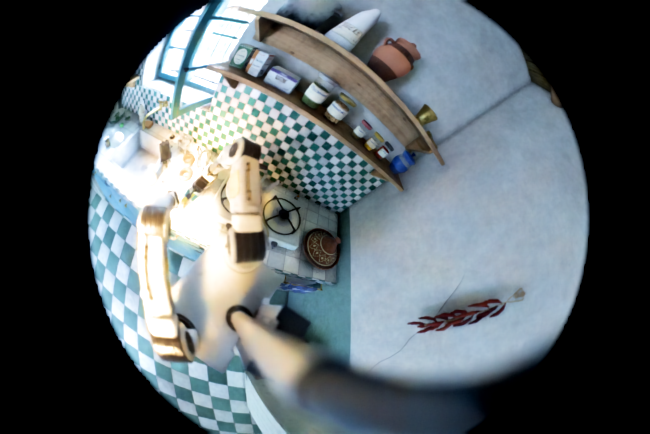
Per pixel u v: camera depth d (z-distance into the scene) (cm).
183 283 27.2
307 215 114.2
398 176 89.8
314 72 50.6
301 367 5.9
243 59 32.1
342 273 103.7
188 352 12.6
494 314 26.6
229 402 43.4
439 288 52.1
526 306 18.3
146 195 38.0
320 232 105.1
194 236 56.2
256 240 36.0
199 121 58.7
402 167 76.8
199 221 60.8
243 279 41.6
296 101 49.8
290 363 6.5
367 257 92.1
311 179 105.0
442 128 68.6
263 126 71.2
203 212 64.0
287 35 31.9
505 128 39.5
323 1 13.3
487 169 48.8
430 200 72.0
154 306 11.0
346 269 102.3
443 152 73.1
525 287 22.0
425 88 52.0
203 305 28.9
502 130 41.3
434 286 54.3
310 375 5.4
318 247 94.2
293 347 8.7
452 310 43.3
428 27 22.5
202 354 20.0
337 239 92.7
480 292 37.4
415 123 51.6
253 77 38.9
